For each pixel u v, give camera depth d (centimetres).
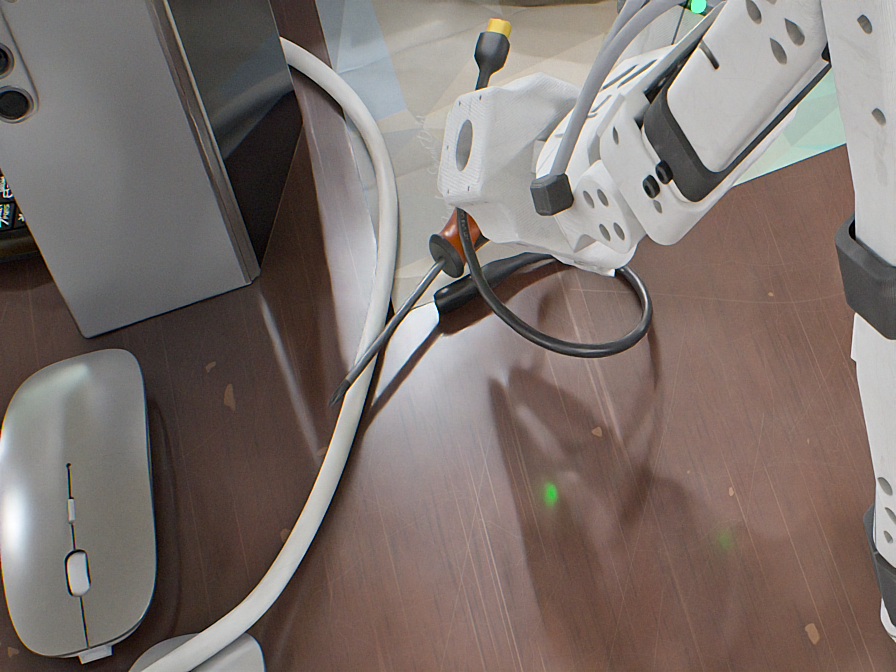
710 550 63.1
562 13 75.9
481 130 55.4
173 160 62.8
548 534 63.3
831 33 37.1
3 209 68.2
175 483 64.1
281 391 66.1
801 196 71.2
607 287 68.8
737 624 61.7
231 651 59.1
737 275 69.2
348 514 63.6
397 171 71.4
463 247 63.8
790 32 38.4
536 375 66.7
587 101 50.5
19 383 66.1
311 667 60.6
